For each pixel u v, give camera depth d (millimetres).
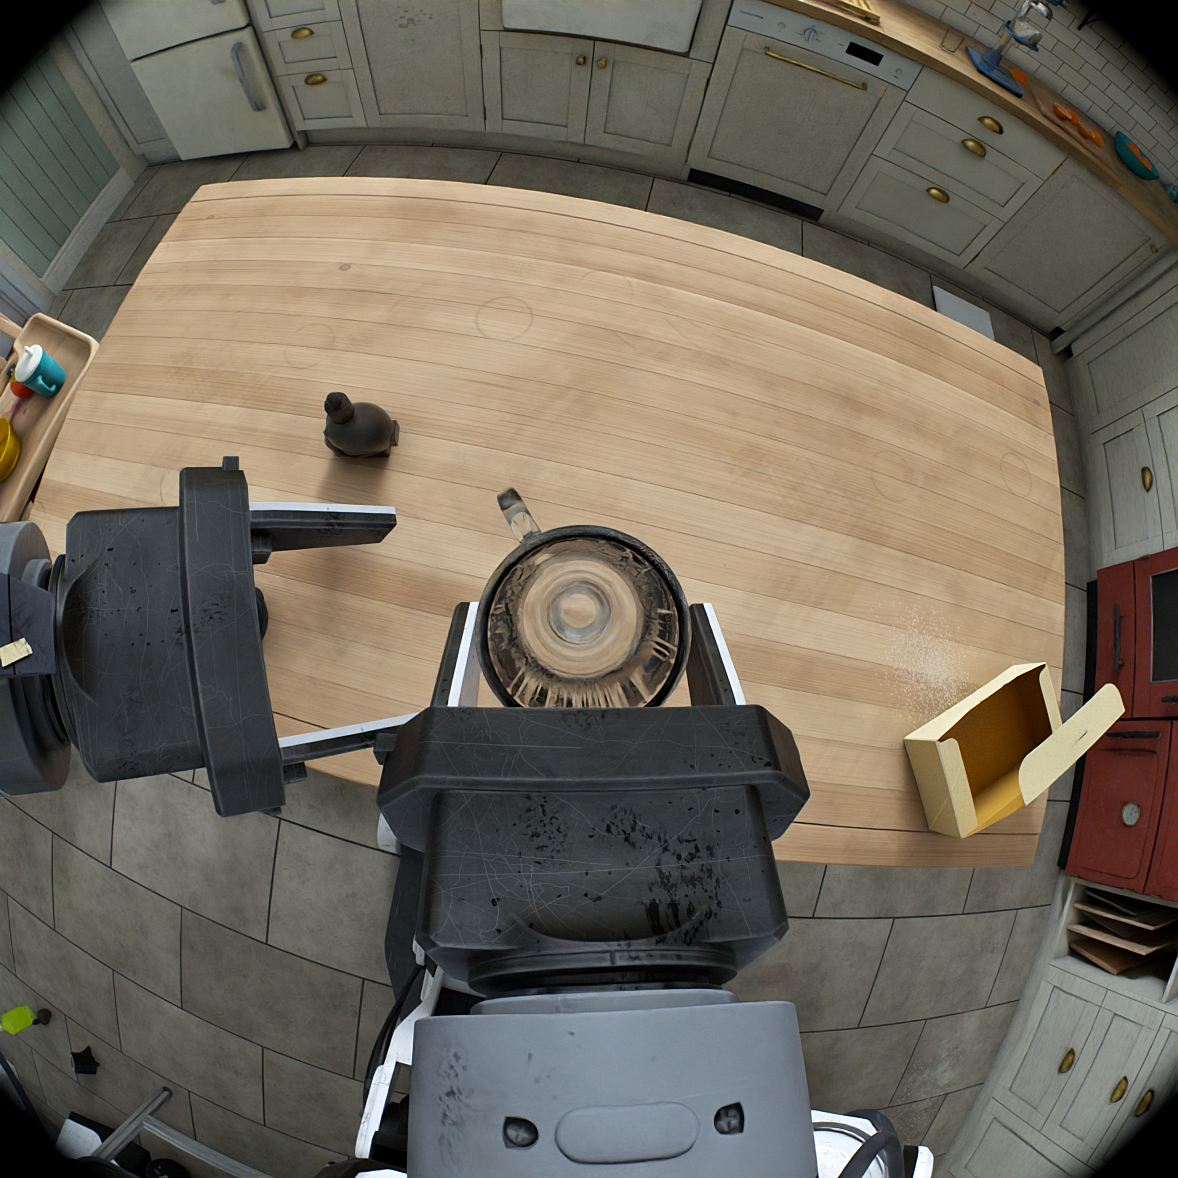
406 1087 1154
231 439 531
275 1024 1152
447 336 572
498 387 565
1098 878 1153
